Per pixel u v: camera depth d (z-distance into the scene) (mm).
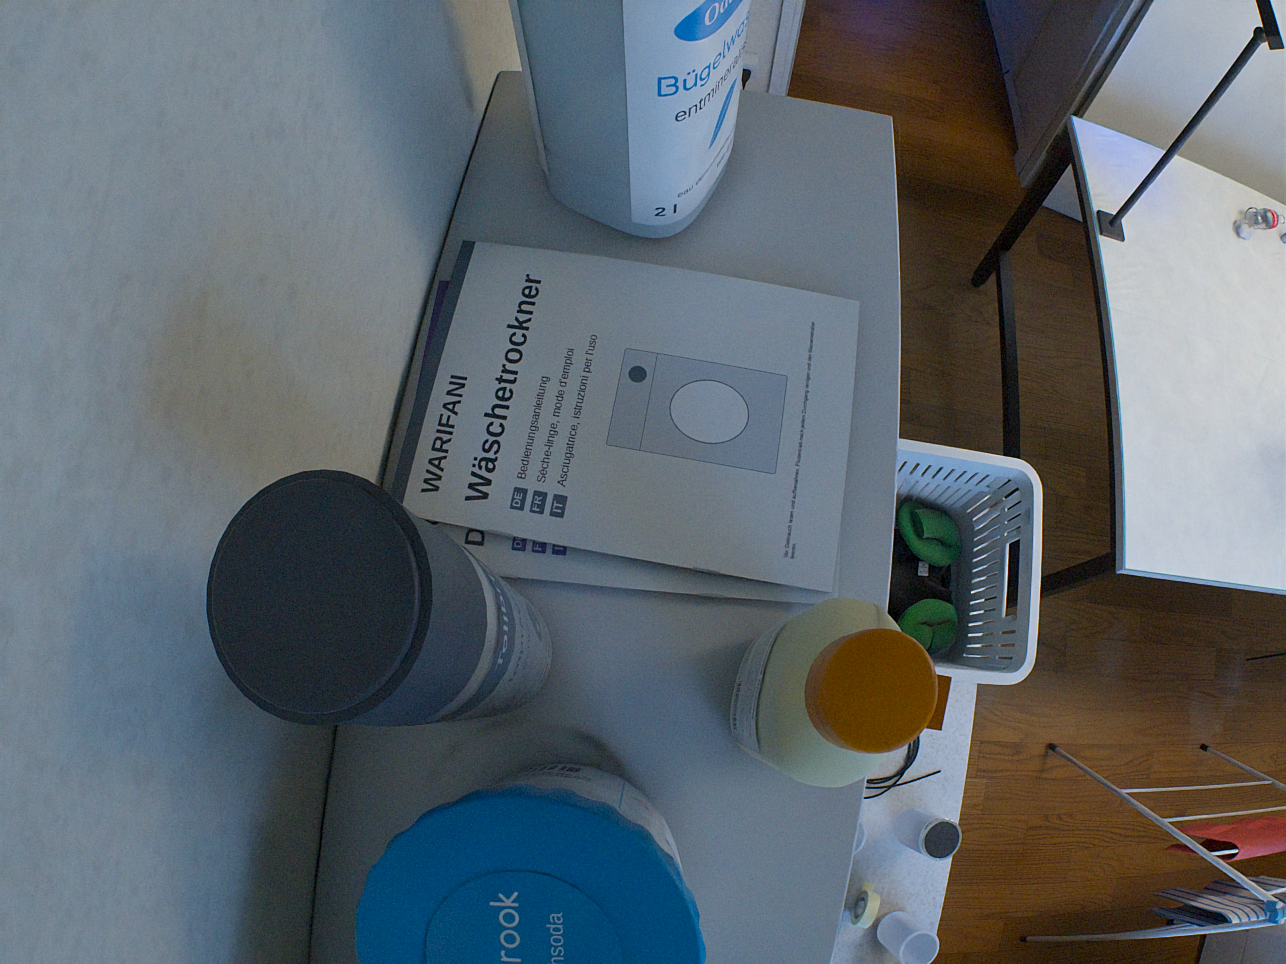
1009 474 943
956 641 1045
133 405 175
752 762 326
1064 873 1603
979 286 2041
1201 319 1205
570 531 350
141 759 188
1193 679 1708
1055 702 1731
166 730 201
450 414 368
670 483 354
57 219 132
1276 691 1665
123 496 176
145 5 137
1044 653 1767
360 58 261
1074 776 1673
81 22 118
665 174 337
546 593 351
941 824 883
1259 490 1107
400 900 198
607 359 371
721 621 344
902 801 1007
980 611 1073
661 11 239
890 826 998
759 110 419
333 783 331
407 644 149
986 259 1926
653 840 212
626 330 375
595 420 364
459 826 204
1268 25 637
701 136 324
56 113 121
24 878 130
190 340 197
